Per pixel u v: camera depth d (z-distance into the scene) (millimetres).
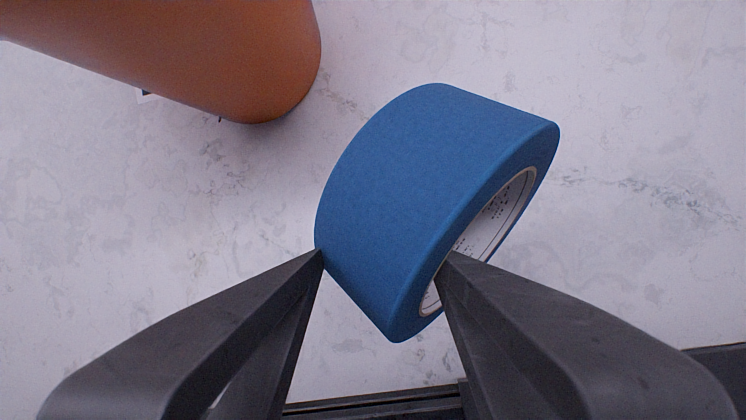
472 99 96
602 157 312
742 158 296
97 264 386
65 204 391
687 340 303
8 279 403
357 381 345
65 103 390
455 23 329
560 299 58
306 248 352
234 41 199
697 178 301
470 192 72
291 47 257
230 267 363
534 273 321
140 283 378
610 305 312
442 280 96
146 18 149
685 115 302
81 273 389
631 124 308
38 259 397
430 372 335
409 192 80
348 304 346
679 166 303
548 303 57
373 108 341
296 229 353
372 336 343
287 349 81
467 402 285
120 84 380
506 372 73
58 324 394
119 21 144
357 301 106
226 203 363
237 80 237
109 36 151
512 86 322
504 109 91
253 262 360
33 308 398
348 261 96
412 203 79
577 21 314
